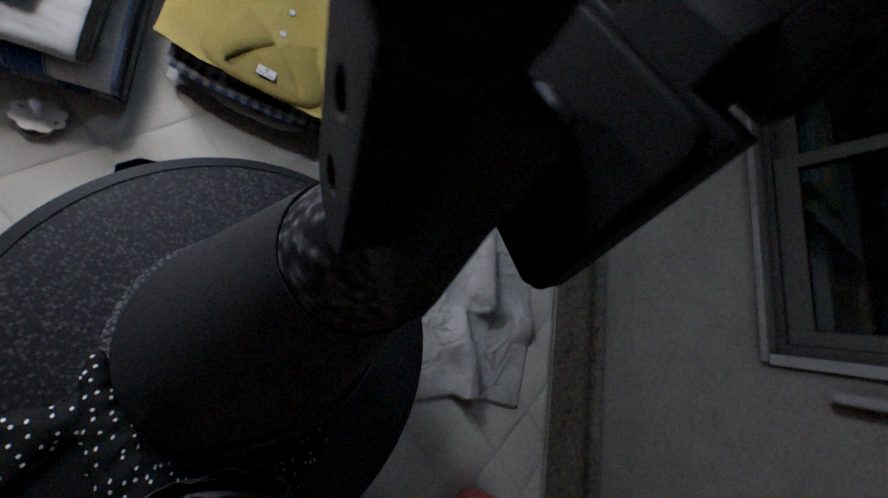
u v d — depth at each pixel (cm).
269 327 9.8
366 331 9.3
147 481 25.5
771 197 136.1
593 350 176.9
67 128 44.0
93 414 25.0
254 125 55.6
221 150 52.7
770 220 134.7
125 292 29.0
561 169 5.5
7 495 22.7
